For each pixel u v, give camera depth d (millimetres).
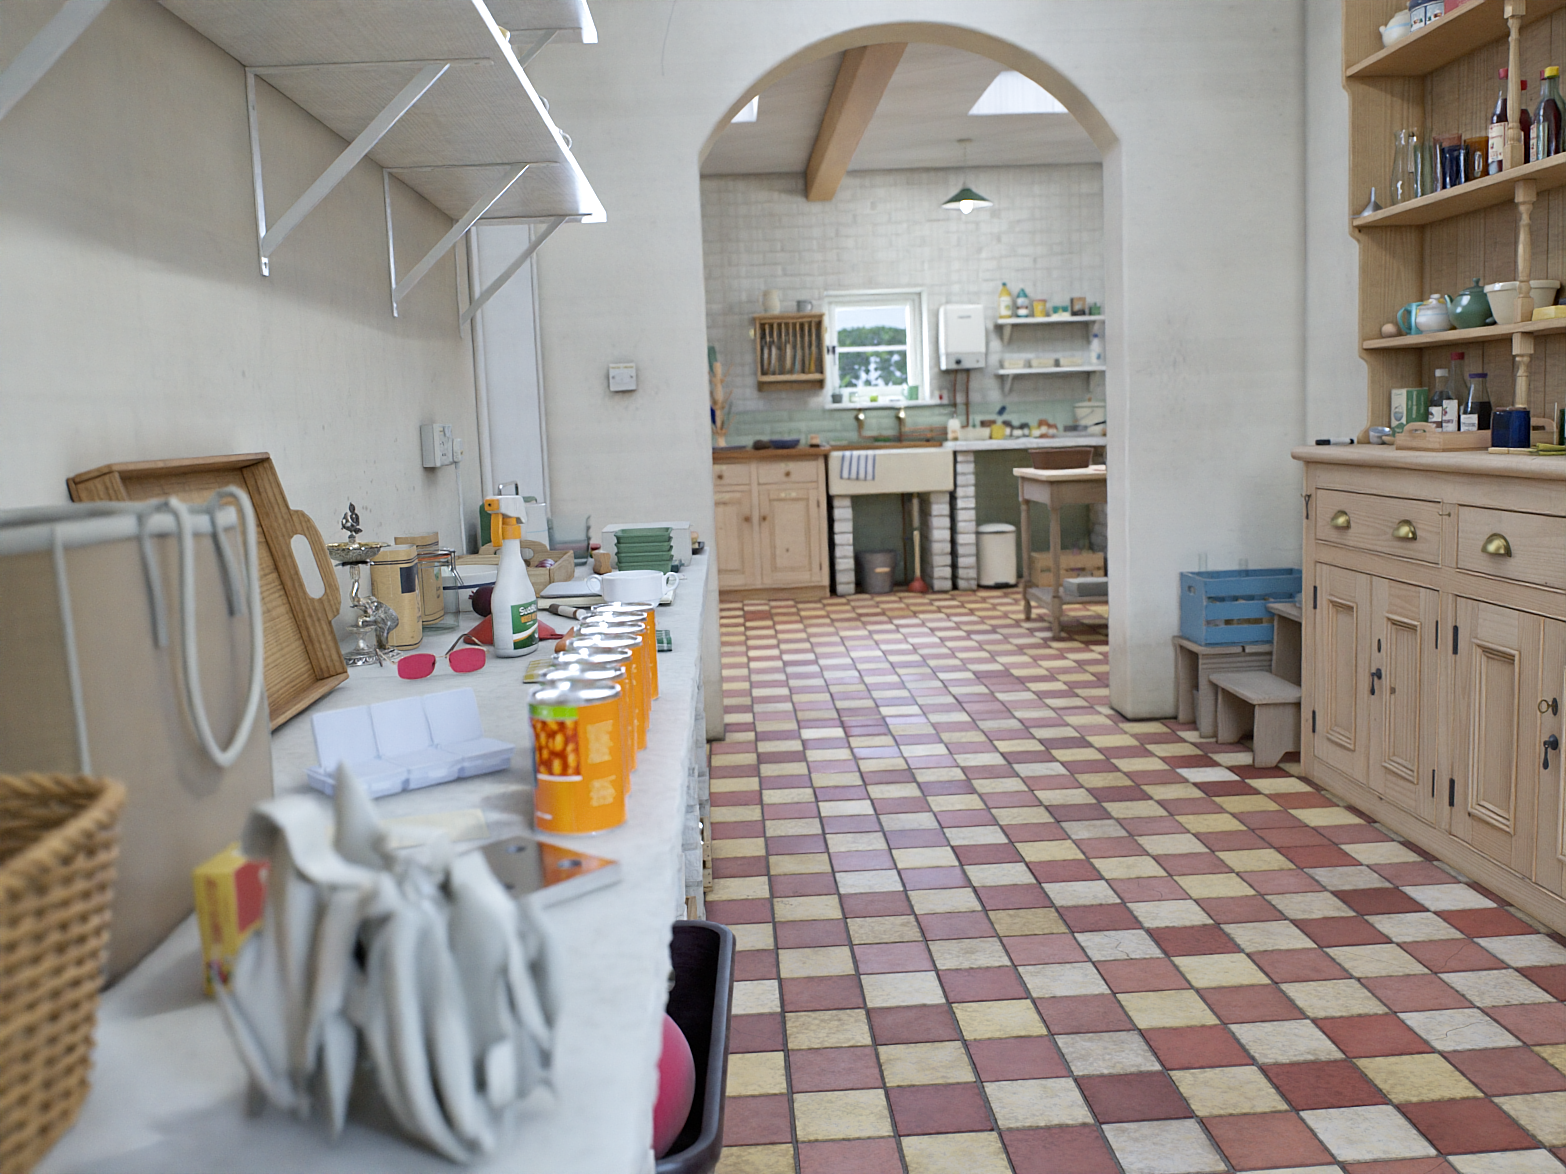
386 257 2532
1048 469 6801
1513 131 2997
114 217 1386
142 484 1406
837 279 8627
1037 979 2643
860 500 8800
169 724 870
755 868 3370
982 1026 2452
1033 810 3762
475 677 1773
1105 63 4494
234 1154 610
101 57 1367
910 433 8760
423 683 1746
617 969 806
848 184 8555
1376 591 3483
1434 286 3725
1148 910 2980
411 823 1117
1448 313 3389
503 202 2977
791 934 2928
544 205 3041
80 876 609
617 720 1079
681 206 4495
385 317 2506
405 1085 581
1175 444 4657
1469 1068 2215
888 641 6643
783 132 7326
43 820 684
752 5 4426
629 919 886
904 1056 2349
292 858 607
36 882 561
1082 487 6409
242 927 783
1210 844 3407
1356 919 2875
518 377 4511
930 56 5864
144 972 826
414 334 2739
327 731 1227
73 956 603
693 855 2607
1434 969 2605
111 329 1369
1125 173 4541
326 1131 627
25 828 682
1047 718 4866
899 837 3569
